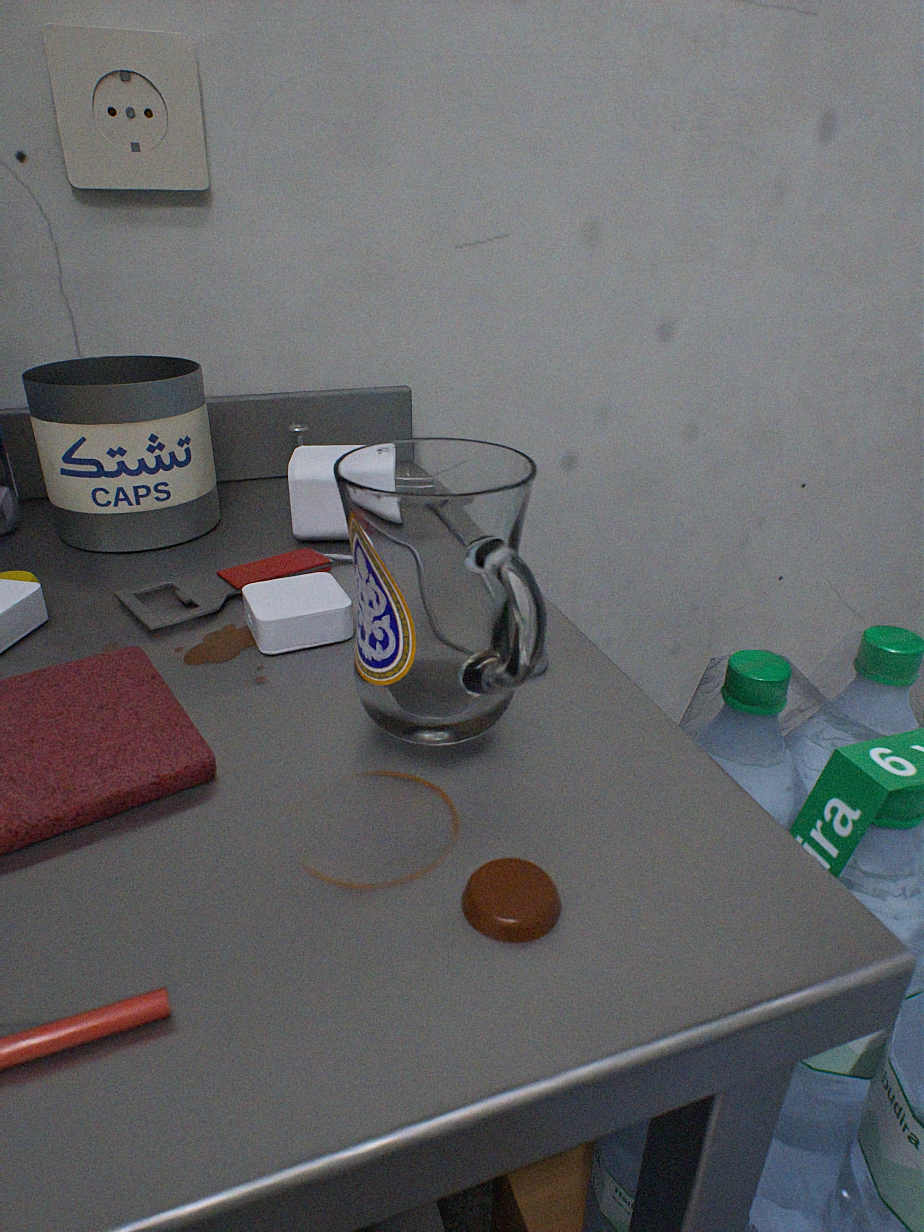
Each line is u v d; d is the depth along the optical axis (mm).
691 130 622
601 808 274
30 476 541
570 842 259
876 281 738
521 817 269
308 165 545
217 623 390
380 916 231
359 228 573
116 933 225
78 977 212
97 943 222
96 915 230
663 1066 199
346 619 371
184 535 478
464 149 574
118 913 231
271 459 590
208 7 491
